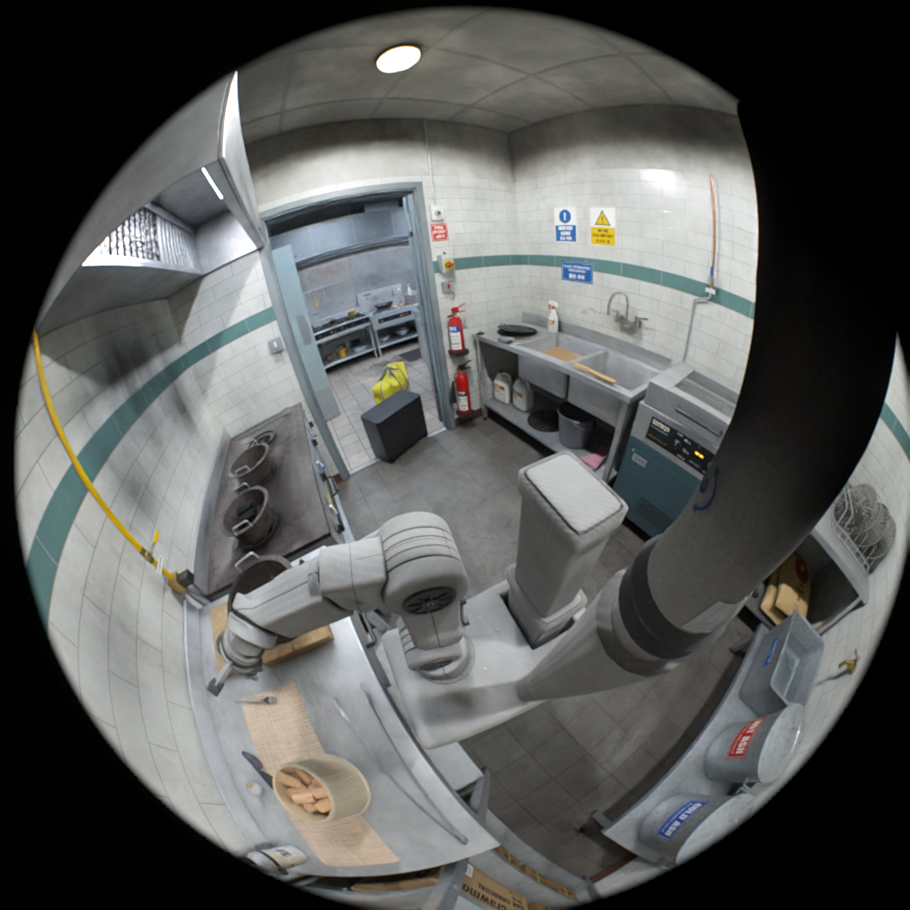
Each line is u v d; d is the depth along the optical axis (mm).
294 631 202
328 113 528
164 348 780
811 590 625
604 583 1380
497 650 473
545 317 2116
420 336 3498
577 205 1290
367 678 478
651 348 1480
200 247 736
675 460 1111
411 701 404
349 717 402
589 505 252
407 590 187
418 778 300
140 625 270
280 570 592
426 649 317
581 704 911
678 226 853
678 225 848
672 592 54
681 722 656
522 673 429
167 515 623
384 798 253
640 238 1108
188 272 652
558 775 646
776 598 688
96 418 282
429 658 320
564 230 1509
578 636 110
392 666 467
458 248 1710
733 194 417
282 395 1611
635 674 70
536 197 1487
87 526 190
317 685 453
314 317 4114
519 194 1578
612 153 801
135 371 521
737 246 620
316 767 233
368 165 1011
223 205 615
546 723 873
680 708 720
